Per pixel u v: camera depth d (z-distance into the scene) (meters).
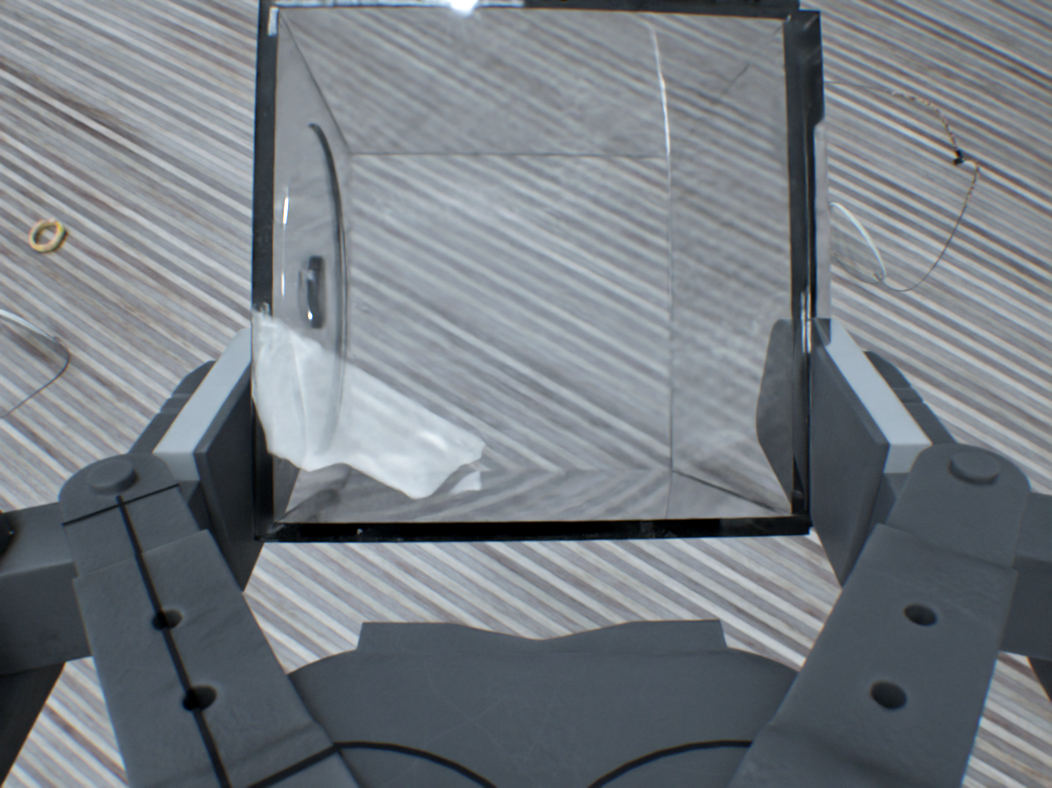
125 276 0.432
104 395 0.409
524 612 0.365
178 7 0.499
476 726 0.058
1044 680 0.084
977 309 0.407
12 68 0.490
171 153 0.459
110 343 0.419
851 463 0.096
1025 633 0.081
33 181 0.458
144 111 0.471
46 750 0.350
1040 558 0.077
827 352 0.108
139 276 0.432
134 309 0.425
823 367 0.105
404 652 0.066
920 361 0.399
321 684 0.061
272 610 0.370
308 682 0.062
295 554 0.378
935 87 0.456
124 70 0.483
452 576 0.372
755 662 0.063
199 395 0.102
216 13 0.496
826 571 0.366
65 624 0.084
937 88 0.456
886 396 0.097
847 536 0.097
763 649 0.356
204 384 0.105
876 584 0.061
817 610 0.360
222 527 0.096
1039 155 0.438
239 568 0.100
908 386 0.108
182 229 0.441
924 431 0.097
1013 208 0.427
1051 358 0.397
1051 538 0.079
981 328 0.404
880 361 0.114
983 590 0.060
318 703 0.060
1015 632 0.082
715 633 0.066
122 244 0.439
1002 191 0.431
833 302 0.411
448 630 0.068
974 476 0.078
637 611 0.364
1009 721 0.339
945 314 0.407
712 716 0.058
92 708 0.356
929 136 0.444
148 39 0.491
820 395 0.107
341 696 0.060
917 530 0.074
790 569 0.367
